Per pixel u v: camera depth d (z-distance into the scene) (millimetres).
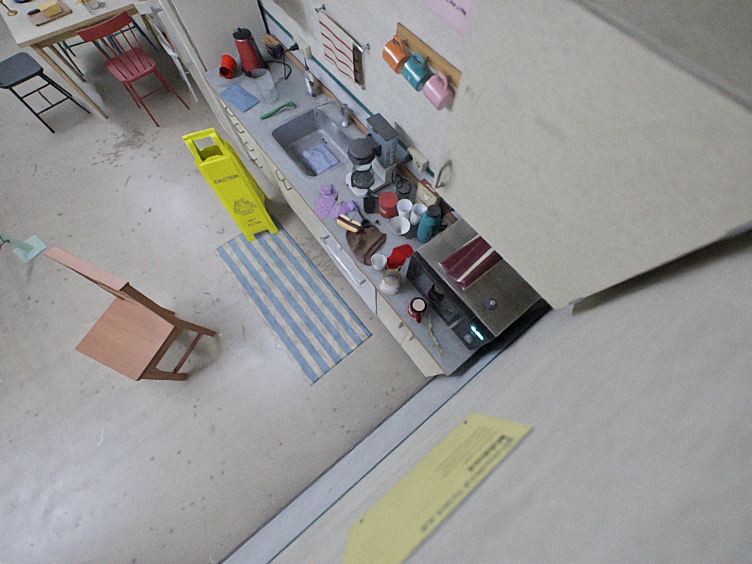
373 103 1596
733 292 412
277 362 2216
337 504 982
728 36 414
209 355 2223
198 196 2719
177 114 3067
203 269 2466
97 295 2367
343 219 1575
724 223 448
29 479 1922
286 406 2111
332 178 1722
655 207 511
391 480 787
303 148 1996
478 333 1161
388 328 2151
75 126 2979
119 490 1912
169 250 2520
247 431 2049
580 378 518
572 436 392
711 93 381
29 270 2428
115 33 3495
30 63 2642
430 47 1074
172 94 3166
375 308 2065
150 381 2149
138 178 2774
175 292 2390
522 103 593
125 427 2041
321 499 1251
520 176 703
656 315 518
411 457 839
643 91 434
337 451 2019
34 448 1984
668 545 207
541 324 1130
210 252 2522
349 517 771
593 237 642
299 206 2140
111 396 2108
